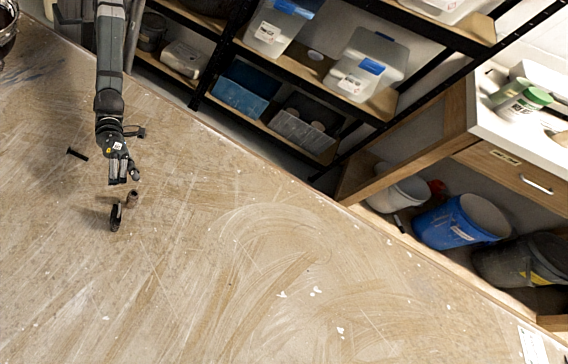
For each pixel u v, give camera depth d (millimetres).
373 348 526
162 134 735
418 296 596
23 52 827
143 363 461
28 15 930
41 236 547
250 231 620
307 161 1885
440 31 1158
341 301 566
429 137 1737
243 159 730
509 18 1280
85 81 800
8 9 711
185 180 668
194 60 2056
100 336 472
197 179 674
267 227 632
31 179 610
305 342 515
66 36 986
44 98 742
